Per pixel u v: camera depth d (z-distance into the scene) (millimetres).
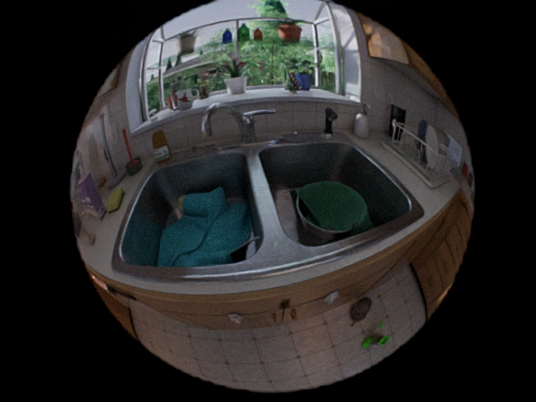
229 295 214
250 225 557
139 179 479
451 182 415
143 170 529
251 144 590
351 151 611
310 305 459
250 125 548
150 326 600
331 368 434
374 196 515
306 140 619
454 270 286
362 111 609
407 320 544
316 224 532
